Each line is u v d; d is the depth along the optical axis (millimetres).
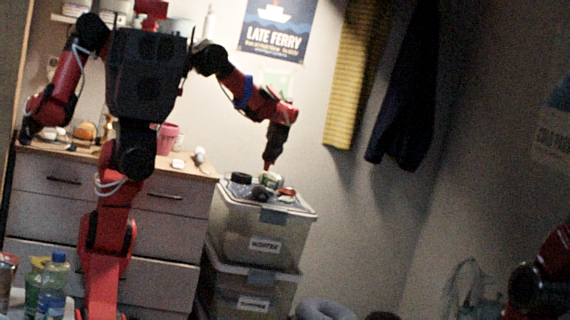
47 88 3169
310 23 4038
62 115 3205
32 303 2270
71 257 3793
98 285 3533
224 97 4118
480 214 3774
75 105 3202
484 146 3815
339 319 4092
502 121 3683
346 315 4068
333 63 4098
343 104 4117
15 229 3786
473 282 2981
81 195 3760
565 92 3222
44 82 4053
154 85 3411
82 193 3757
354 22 4036
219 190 3904
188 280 3851
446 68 4131
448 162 4146
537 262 2208
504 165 3623
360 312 4466
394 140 4095
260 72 4092
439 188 4205
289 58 4080
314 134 4191
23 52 3565
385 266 4402
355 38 4048
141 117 3197
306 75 4108
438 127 4212
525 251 3375
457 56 4117
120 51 3195
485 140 3813
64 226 3794
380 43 4073
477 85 3948
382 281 4424
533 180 3384
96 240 3525
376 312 4119
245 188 3951
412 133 4132
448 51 4108
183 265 3834
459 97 4114
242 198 3761
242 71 3335
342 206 4300
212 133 4164
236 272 3785
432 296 4120
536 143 3392
